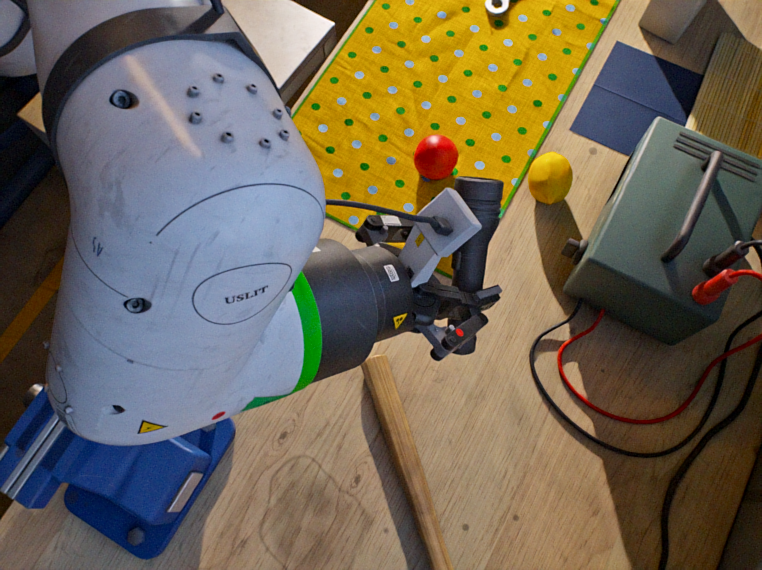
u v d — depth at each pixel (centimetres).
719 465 65.8
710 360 69.6
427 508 63.1
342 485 66.2
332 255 40.9
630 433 67.2
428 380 69.8
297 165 23.6
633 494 65.1
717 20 85.5
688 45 84.2
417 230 44.1
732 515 64.1
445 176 76.0
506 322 71.8
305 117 81.8
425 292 48.1
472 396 69.0
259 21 104.5
